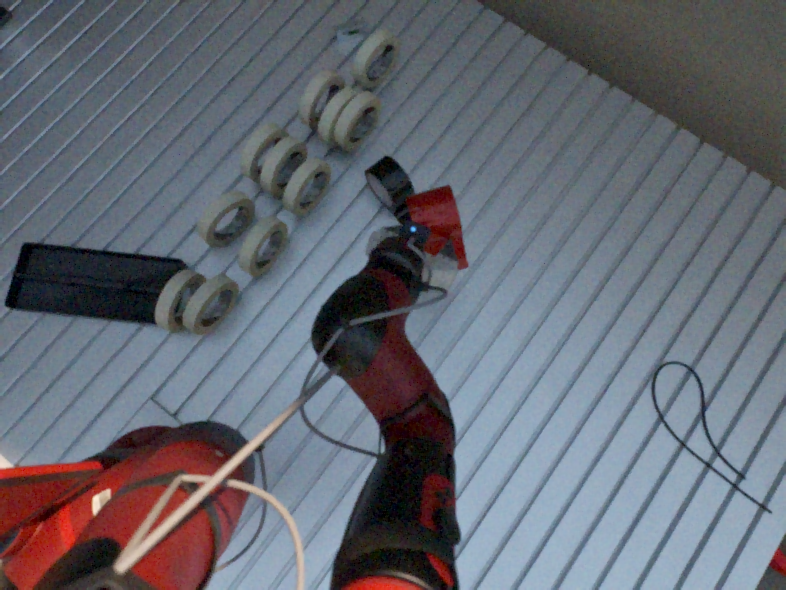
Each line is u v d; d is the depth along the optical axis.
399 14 1.198
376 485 0.483
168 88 1.151
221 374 1.005
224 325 1.028
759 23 1.113
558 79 1.159
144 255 1.029
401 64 1.167
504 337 1.024
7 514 0.500
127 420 0.985
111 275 1.047
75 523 0.574
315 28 1.188
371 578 0.378
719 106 1.326
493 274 1.054
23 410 0.989
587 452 0.974
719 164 1.125
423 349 1.018
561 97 1.149
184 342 1.020
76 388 0.998
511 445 0.976
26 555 0.575
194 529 0.374
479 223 1.080
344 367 0.578
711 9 1.149
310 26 1.190
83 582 0.262
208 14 1.195
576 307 1.039
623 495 0.957
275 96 1.147
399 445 0.539
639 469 0.967
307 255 1.065
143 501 0.364
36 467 0.467
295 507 0.961
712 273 1.056
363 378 0.585
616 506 0.952
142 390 0.998
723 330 1.029
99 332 1.032
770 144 1.324
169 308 0.922
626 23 1.299
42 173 1.102
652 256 1.064
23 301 1.034
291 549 0.933
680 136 1.127
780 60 1.147
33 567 0.566
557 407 0.994
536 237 1.073
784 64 1.148
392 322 0.598
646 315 1.035
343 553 0.417
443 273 0.744
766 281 1.052
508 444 0.977
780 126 1.269
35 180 1.098
